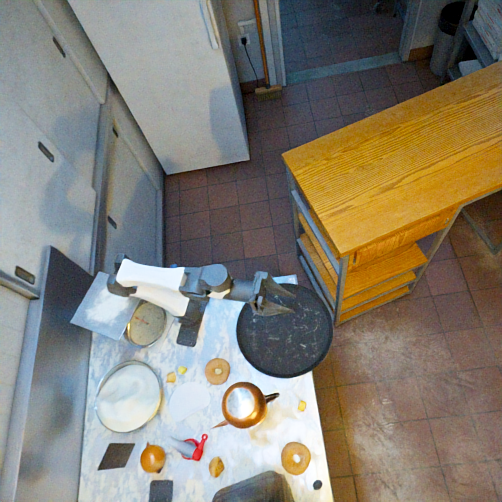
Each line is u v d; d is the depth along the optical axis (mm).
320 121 2920
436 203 1397
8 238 1162
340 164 1532
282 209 2636
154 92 2181
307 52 3261
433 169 1459
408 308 2227
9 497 990
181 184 2857
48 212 1382
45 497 1096
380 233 1380
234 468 1205
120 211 2056
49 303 1252
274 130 2949
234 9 2566
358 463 1938
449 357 2084
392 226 1384
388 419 2001
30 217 1279
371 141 1557
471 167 1439
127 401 1245
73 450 1253
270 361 1328
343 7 3444
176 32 1888
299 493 1152
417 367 2086
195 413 1292
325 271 2125
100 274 1327
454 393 2007
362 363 2136
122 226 1992
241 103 2837
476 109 1548
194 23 1858
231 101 2291
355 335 2206
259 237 2569
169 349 1400
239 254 2537
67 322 1332
